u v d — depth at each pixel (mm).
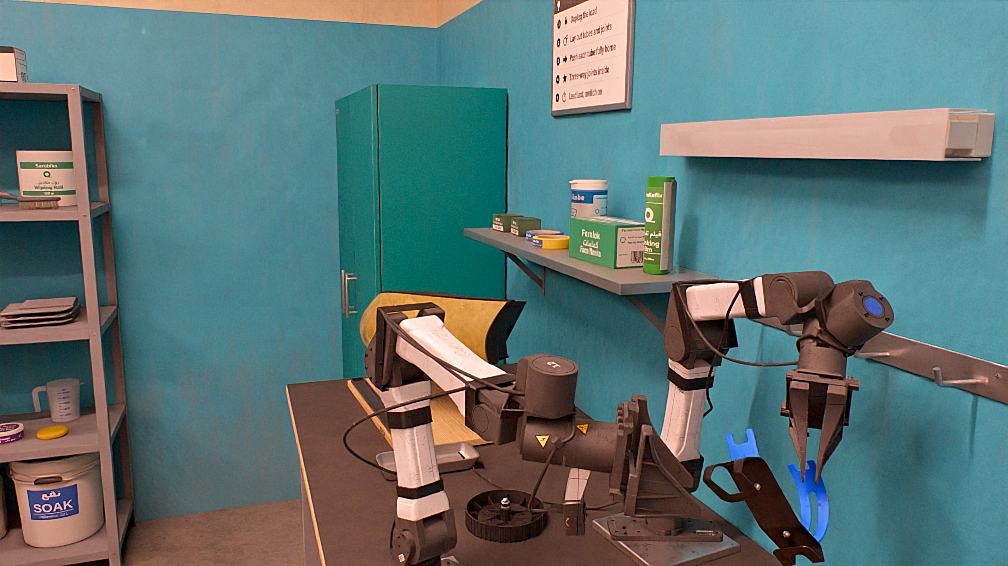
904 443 1042
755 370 1339
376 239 2392
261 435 3320
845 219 1123
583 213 1705
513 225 2106
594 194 1695
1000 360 903
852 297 889
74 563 2713
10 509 3027
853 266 1113
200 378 3191
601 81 1817
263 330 3247
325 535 1352
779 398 1282
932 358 988
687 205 1516
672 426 1261
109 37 2868
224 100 3041
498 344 1743
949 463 976
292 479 3401
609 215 1838
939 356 978
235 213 3128
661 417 1653
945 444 980
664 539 1312
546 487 1554
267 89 3089
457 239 2482
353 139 2703
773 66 1255
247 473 3327
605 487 1556
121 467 3144
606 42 1783
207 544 3021
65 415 2868
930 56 973
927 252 992
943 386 912
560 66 2038
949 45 946
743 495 801
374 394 2054
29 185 2673
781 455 1285
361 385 2134
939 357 978
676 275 1440
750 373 1353
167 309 3101
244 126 3083
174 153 3011
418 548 1060
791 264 1238
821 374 878
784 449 1277
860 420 1115
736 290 1087
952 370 961
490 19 2602
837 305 917
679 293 1170
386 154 2356
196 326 3151
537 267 2302
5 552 2726
